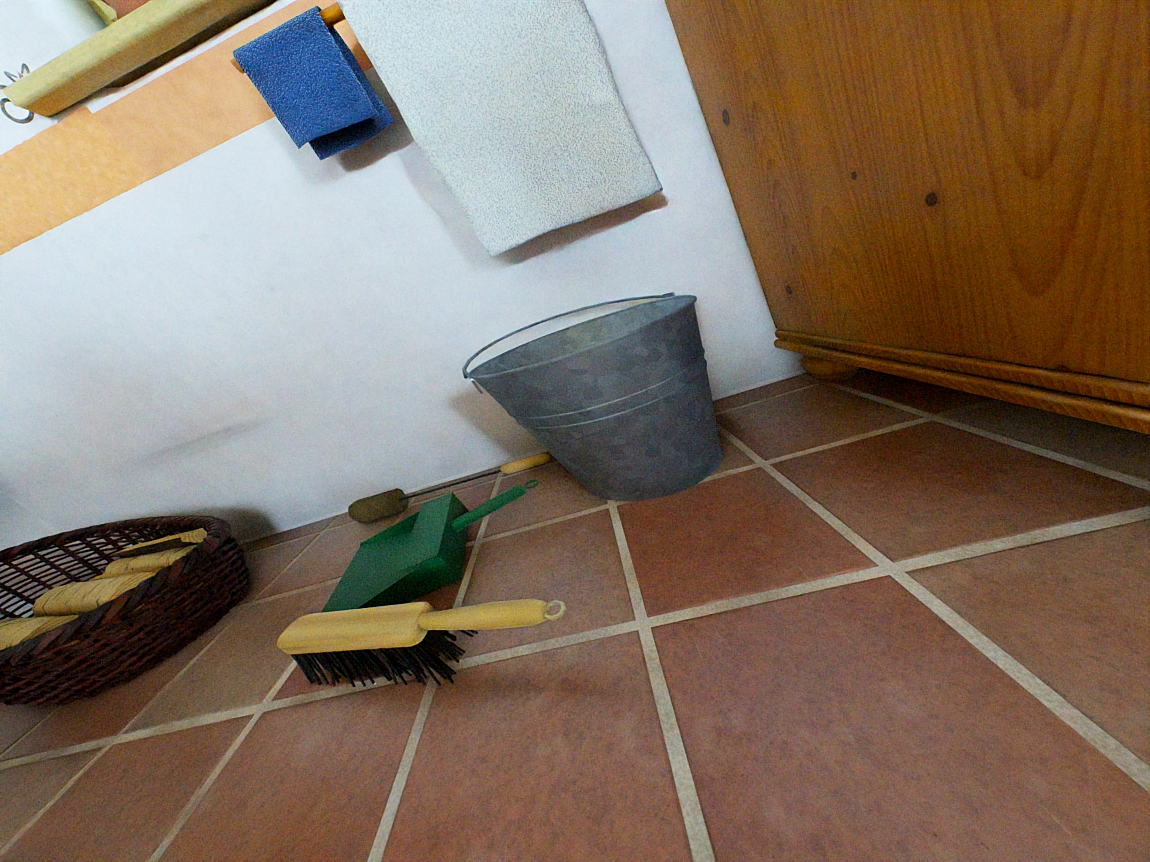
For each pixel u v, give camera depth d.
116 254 0.613
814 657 0.254
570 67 0.453
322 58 0.445
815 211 0.416
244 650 0.485
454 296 0.638
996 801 0.173
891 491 0.363
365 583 0.532
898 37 0.261
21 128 0.541
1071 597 0.236
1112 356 0.244
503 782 0.248
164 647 0.517
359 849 0.241
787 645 0.266
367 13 0.432
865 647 0.249
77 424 0.750
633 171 0.502
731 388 0.708
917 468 0.379
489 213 0.518
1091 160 0.208
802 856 0.178
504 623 0.298
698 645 0.288
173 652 0.528
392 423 0.745
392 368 0.695
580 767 0.241
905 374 0.402
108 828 0.315
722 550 0.367
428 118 0.473
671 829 0.201
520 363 0.611
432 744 0.287
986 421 0.409
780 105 0.384
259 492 0.820
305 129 0.477
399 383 0.708
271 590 0.614
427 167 0.558
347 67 0.452
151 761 0.366
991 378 0.327
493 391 0.445
